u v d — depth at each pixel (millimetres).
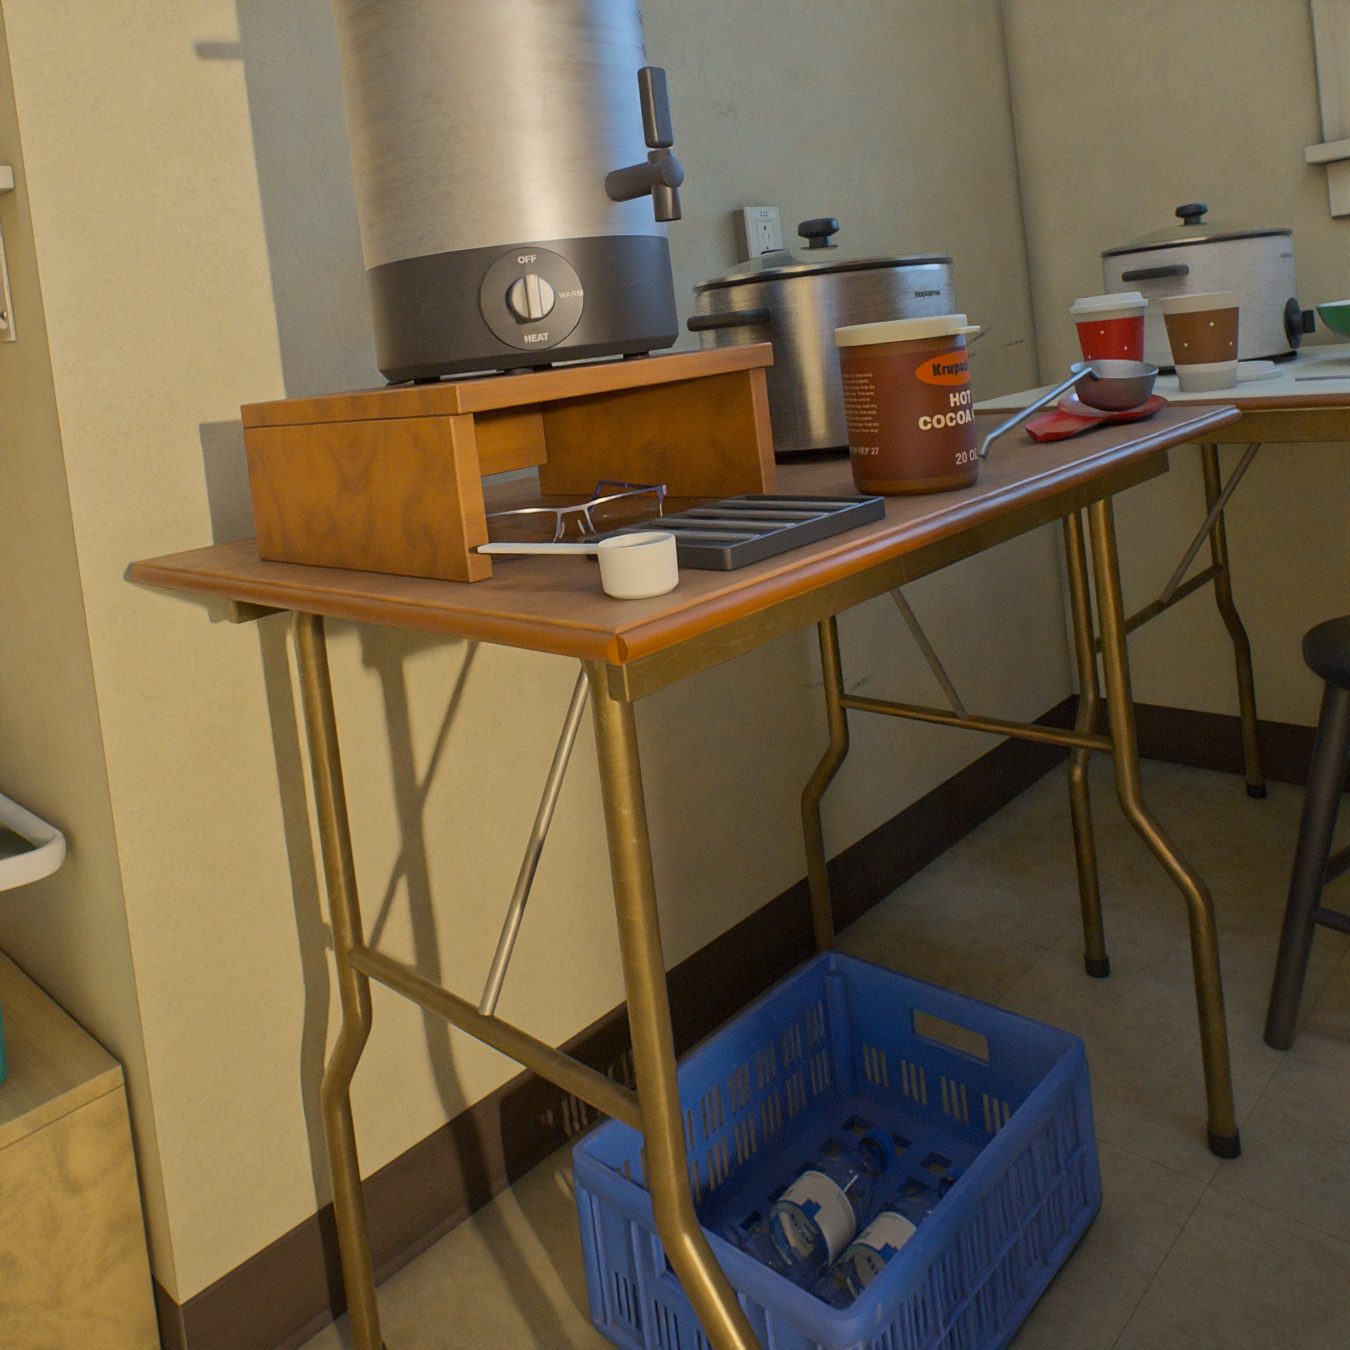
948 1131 1197
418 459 711
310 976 1080
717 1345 662
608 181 765
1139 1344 951
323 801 932
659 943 685
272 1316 1033
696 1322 925
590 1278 1009
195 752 1016
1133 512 2092
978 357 2028
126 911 967
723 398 904
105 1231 984
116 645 974
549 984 1279
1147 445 976
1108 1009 1396
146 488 999
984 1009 1150
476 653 1234
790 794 1593
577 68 758
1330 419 1221
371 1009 950
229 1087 1020
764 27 1649
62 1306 957
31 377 986
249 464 872
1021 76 2150
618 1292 1017
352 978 938
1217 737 2028
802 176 1693
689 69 1530
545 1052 767
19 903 1192
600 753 678
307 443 806
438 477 698
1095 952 1462
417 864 1168
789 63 1686
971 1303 917
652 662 628
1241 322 1542
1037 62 2126
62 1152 964
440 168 747
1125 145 2031
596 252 762
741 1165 1160
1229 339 1305
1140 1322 971
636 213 788
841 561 659
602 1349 1006
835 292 1061
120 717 973
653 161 737
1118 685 1165
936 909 1675
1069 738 1212
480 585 679
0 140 975
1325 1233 1038
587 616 569
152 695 992
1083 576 1486
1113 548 1160
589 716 1342
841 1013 1266
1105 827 1867
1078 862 1465
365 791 1132
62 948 1105
